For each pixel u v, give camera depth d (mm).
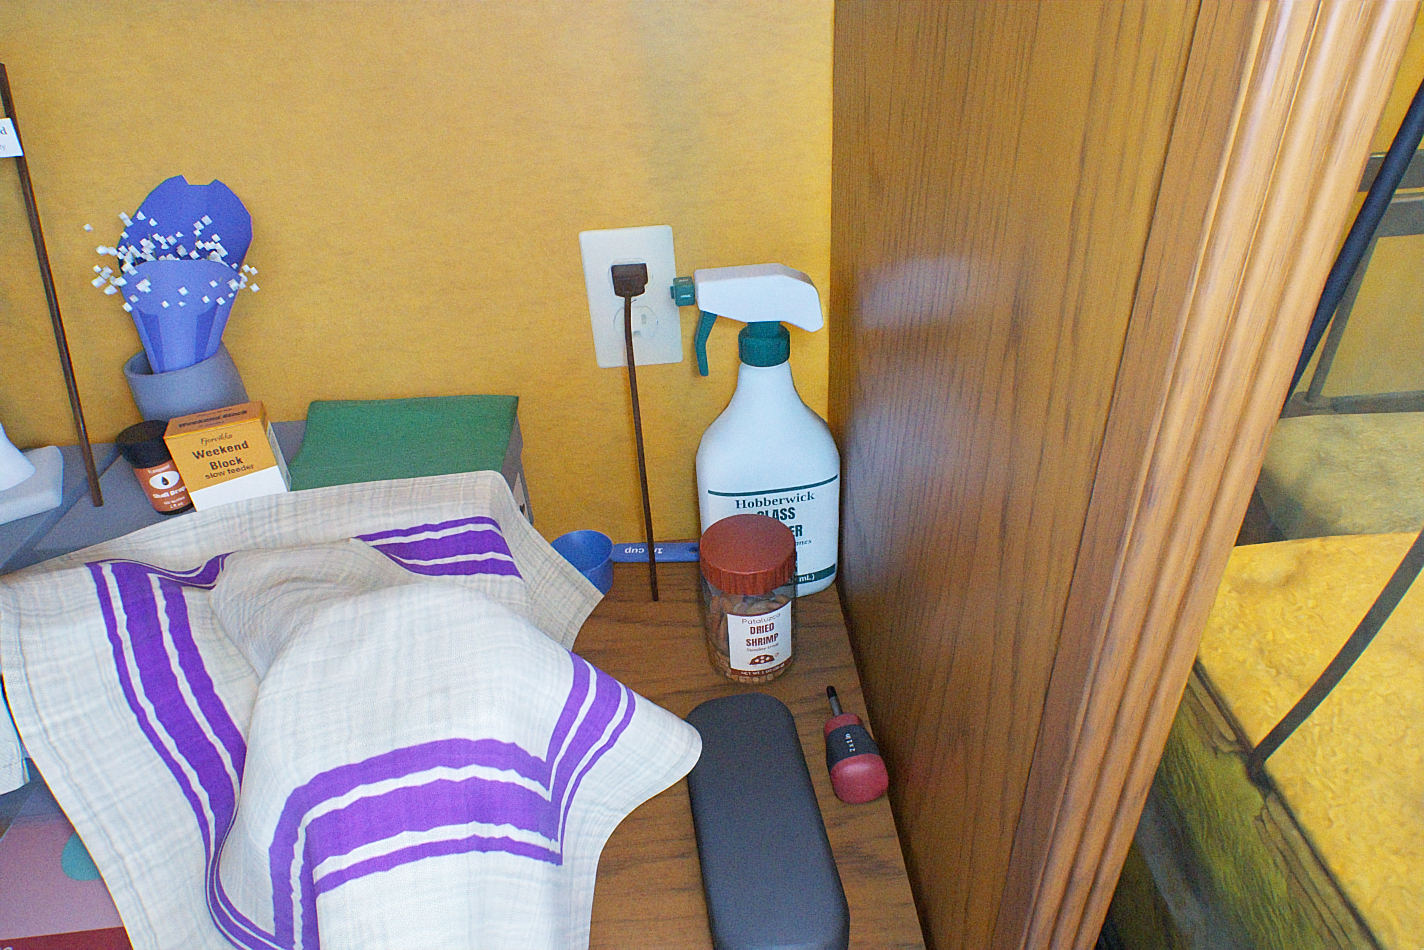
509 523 642
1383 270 716
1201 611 214
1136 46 192
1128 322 205
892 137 418
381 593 433
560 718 411
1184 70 174
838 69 542
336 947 322
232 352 706
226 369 655
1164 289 181
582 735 425
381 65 596
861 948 468
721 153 639
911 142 384
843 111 536
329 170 632
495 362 722
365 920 322
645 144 633
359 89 603
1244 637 357
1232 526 200
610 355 718
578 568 736
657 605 697
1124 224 203
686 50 600
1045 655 273
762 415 604
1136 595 210
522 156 633
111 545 584
